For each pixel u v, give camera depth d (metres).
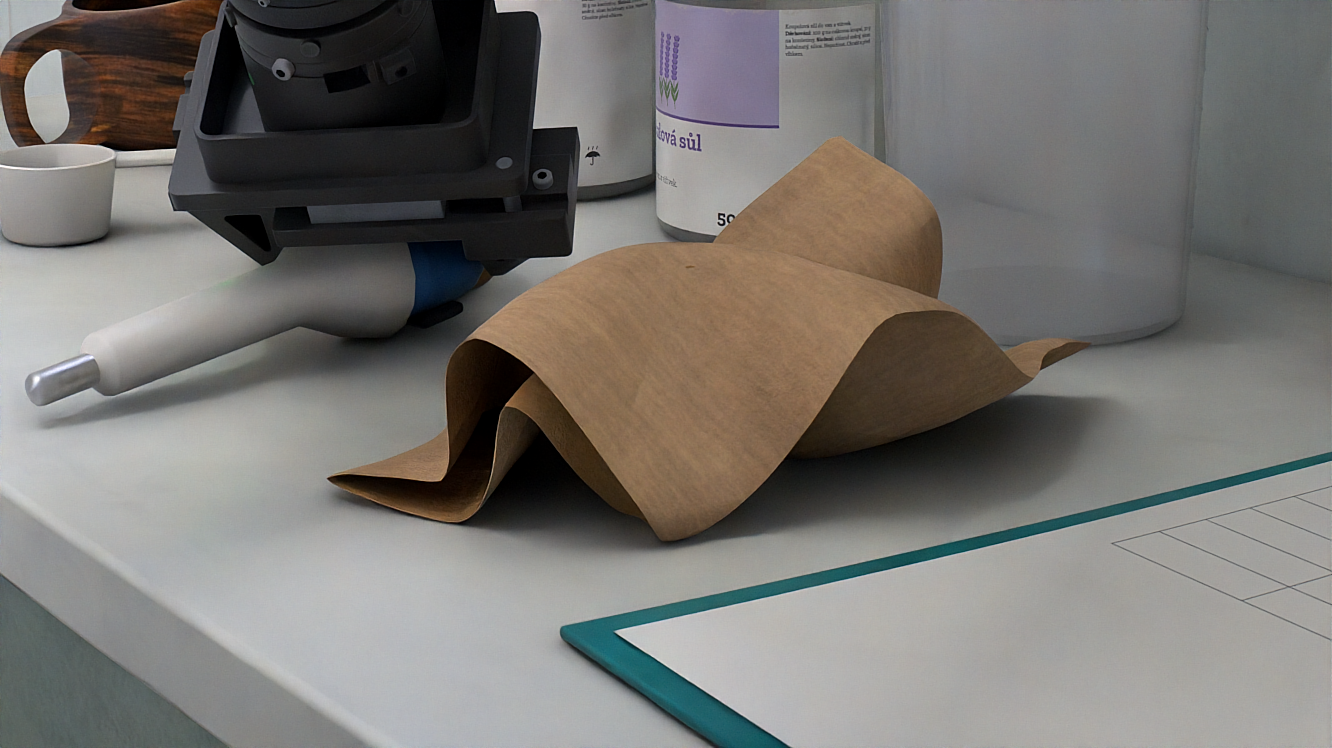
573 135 0.775
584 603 0.573
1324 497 0.601
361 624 0.564
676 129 0.913
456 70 0.769
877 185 0.714
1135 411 0.697
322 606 0.576
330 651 0.549
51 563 0.642
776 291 0.627
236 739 0.558
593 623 0.549
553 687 0.525
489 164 0.738
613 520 0.628
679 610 0.555
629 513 0.627
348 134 0.732
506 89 0.759
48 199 0.936
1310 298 0.808
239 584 0.591
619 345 0.620
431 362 0.777
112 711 0.669
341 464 0.680
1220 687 0.493
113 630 0.612
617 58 0.992
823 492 0.643
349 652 0.548
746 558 0.597
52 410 0.735
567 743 0.496
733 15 0.888
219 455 0.690
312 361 0.782
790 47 0.884
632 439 0.607
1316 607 0.531
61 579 0.637
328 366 0.776
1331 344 0.753
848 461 0.667
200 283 0.884
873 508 0.628
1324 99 0.827
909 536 0.607
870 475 0.654
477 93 0.734
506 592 0.581
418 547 0.614
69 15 1.111
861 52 0.890
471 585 0.587
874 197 0.710
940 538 0.604
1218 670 0.502
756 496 0.642
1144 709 0.485
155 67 1.095
